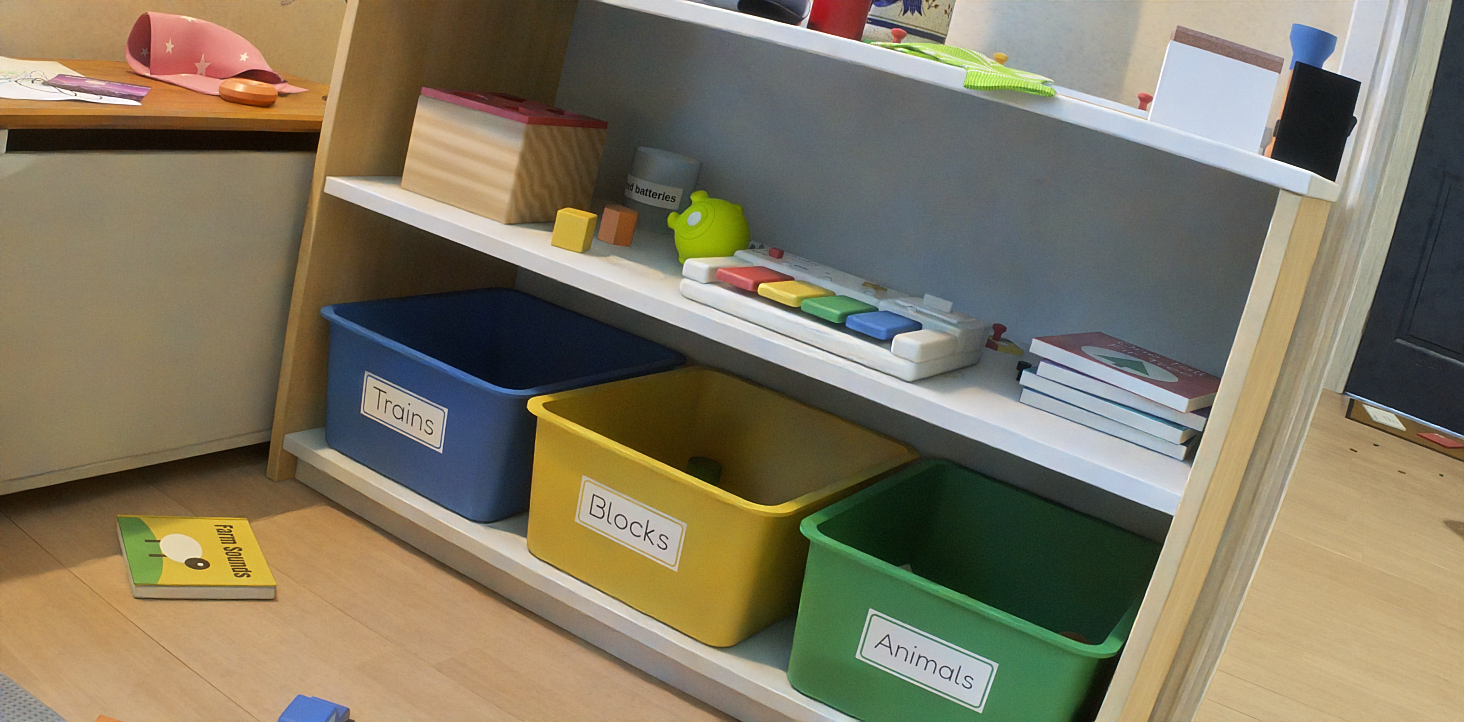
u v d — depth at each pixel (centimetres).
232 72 143.2
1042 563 133.3
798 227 148.2
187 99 125.6
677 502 116.9
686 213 128.6
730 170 151.8
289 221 137.1
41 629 99.9
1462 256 365.1
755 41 148.3
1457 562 228.4
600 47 159.0
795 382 150.6
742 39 149.1
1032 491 137.7
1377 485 275.8
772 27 105.2
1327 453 295.5
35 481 117.2
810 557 110.9
